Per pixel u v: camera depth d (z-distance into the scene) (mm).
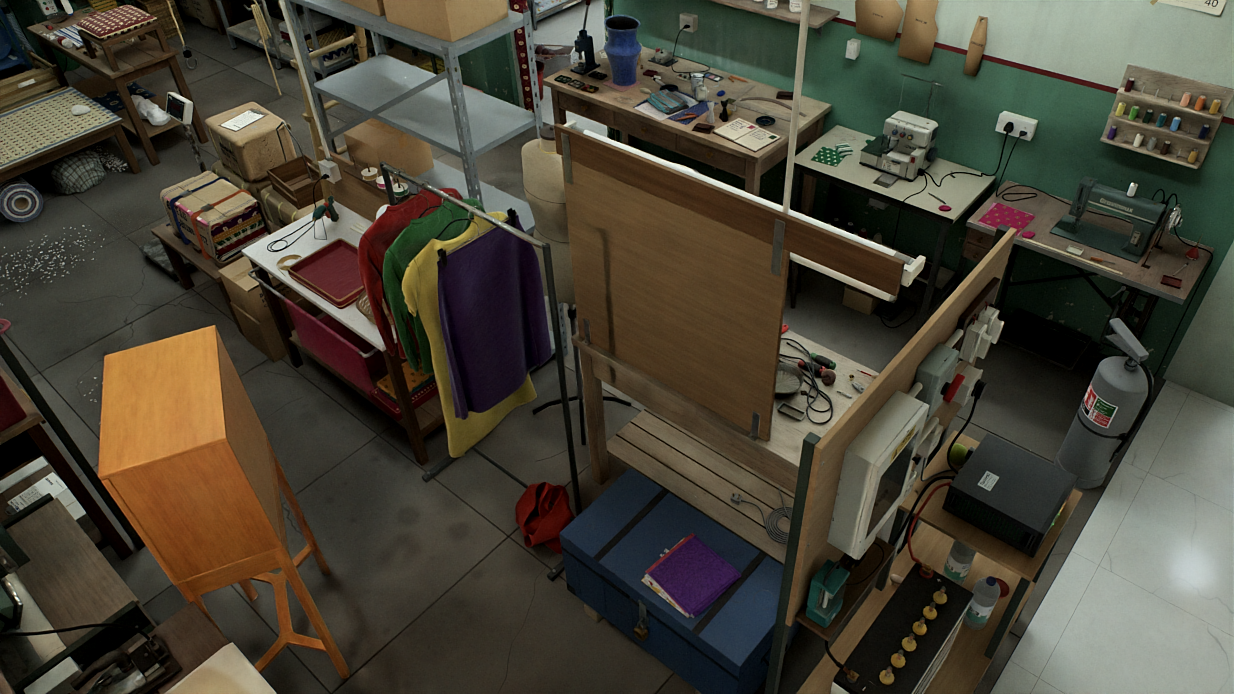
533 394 3603
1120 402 3331
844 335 4484
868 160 4242
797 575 2179
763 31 4627
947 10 3899
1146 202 3521
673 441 3762
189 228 4529
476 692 3139
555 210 3265
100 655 2617
